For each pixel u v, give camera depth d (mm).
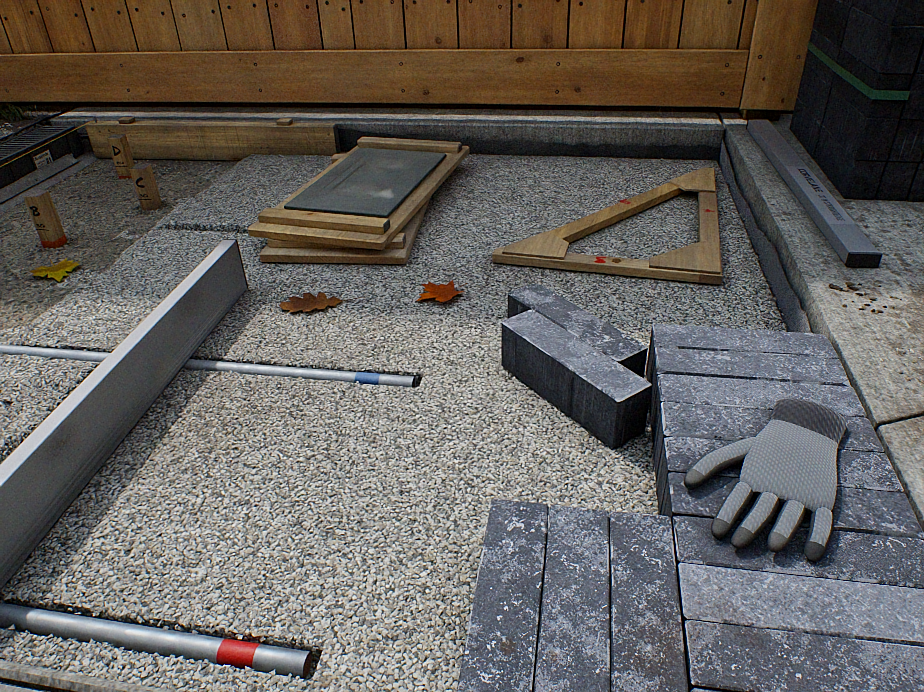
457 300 1230
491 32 1771
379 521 804
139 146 2033
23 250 1541
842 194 1357
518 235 1453
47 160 1935
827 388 851
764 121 1714
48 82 2045
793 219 1276
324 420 965
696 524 679
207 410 993
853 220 1264
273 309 1228
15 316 1290
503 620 597
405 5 1772
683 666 556
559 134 1844
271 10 1835
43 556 778
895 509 685
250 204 1656
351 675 648
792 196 1369
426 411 973
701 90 1745
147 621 708
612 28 1718
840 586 612
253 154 1977
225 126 1951
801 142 1632
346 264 1369
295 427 954
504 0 1724
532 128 1848
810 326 1046
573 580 629
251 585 735
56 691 567
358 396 1008
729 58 1693
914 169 1295
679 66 1723
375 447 913
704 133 1777
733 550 651
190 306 1094
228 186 1765
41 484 789
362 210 1417
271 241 1390
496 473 866
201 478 876
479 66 1808
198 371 1074
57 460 814
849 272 1098
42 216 1501
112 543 791
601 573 635
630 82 1764
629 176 1724
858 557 638
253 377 1056
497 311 1197
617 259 1297
